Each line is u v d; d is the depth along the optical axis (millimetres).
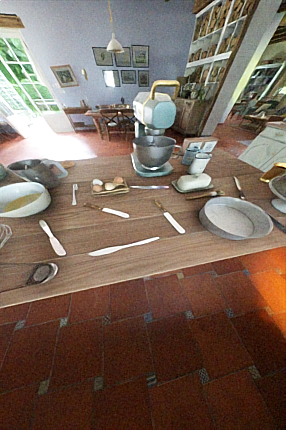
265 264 1061
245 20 1727
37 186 435
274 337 752
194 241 350
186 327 783
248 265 1055
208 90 2634
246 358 693
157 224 393
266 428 551
